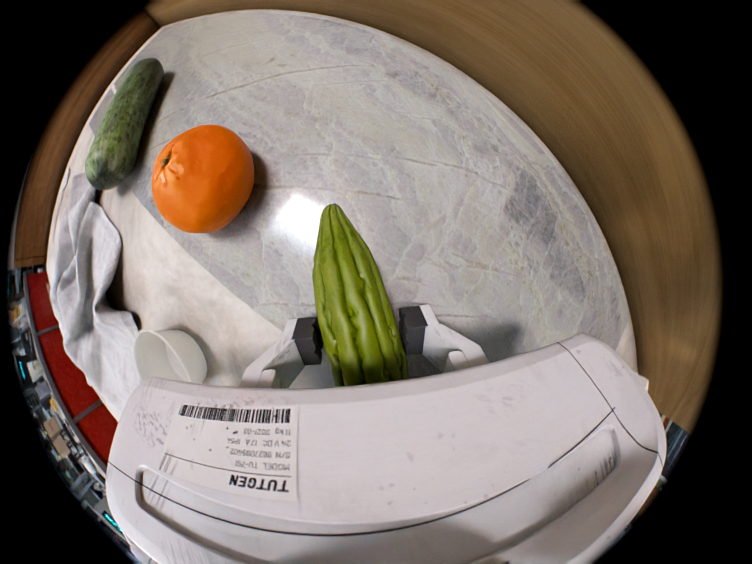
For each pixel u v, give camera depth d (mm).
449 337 81
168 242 111
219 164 70
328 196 112
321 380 128
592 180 98
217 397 54
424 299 122
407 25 80
